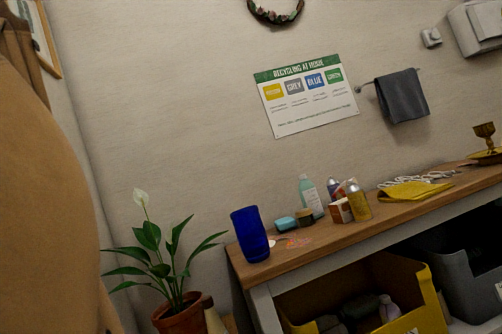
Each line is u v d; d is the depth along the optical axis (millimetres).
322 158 1127
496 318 748
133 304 926
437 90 1282
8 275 262
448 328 769
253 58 1131
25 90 345
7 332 247
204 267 984
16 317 255
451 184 807
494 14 1259
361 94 1203
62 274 290
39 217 294
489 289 757
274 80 1130
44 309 270
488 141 905
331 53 1203
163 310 815
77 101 981
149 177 991
